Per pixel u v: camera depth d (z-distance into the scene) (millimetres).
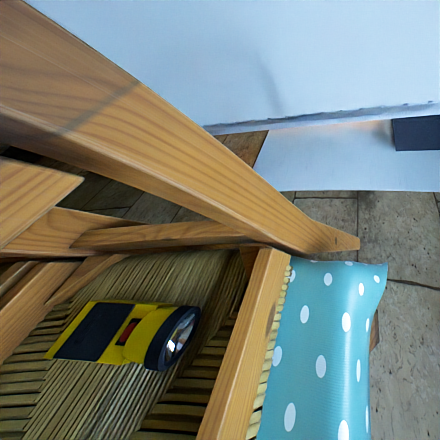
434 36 293
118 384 292
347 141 1118
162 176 155
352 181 952
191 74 392
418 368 742
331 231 505
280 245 308
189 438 249
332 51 324
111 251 420
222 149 204
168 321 277
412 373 739
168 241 354
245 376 236
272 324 278
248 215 232
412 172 912
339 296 293
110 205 1566
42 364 330
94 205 1605
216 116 489
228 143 1700
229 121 501
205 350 282
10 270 380
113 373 300
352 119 480
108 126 133
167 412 263
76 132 122
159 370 262
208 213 211
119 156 136
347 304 290
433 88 366
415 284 853
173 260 362
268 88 402
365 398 277
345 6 271
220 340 282
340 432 240
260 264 276
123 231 370
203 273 335
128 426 269
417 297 830
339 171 1004
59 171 124
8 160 113
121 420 274
